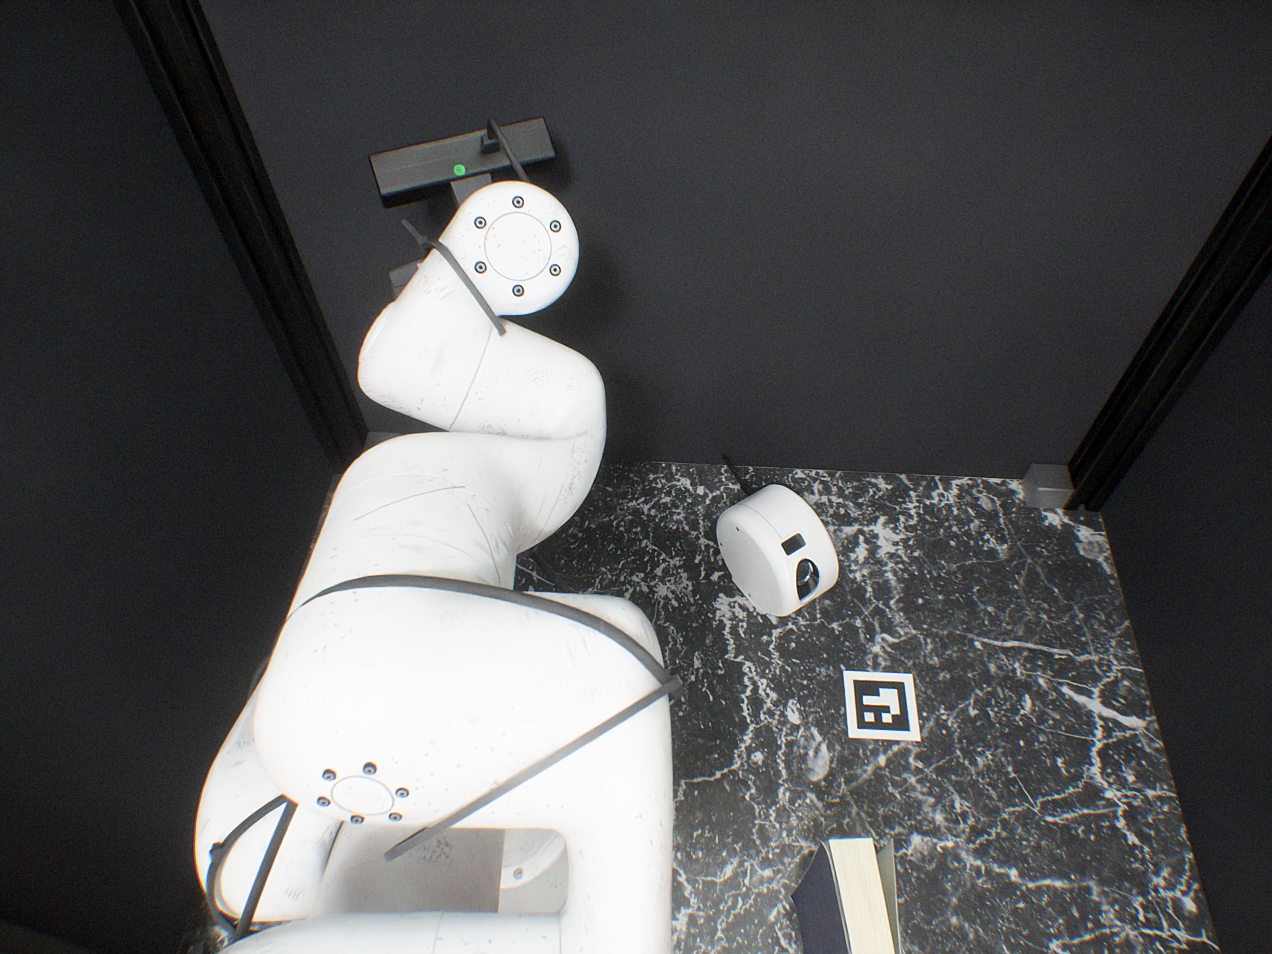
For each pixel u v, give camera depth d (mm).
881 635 936
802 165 733
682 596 962
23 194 546
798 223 779
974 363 902
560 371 533
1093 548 996
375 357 509
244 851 448
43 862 593
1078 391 925
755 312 865
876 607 954
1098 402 936
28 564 566
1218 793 777
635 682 311
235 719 846
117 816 671
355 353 946
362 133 734
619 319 883
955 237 781
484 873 428
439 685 298
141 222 664
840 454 1032
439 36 665
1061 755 863
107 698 652
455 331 511
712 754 864
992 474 1045
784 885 796
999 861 807
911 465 1040
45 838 594
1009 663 917
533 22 652
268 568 899
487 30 659
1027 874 801
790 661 919
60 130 575
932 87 673
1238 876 745
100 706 644
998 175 729
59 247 580
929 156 719
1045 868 804
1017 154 713
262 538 883
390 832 423
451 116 717
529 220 510
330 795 301
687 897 790
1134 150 704
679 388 959
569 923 313
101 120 614
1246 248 723
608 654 311
